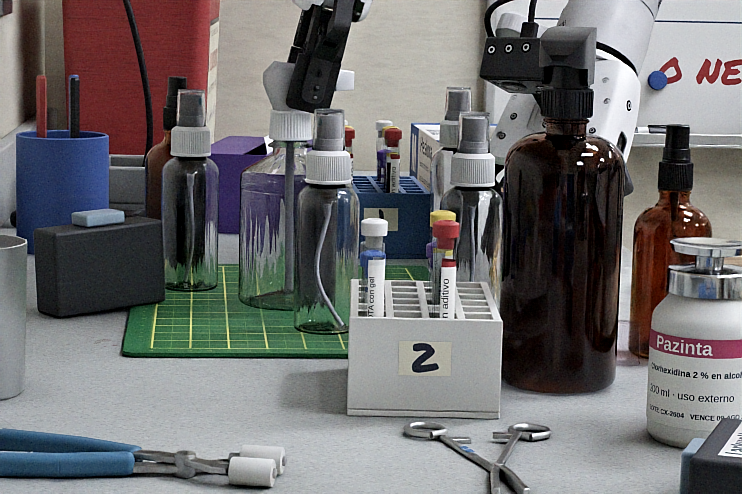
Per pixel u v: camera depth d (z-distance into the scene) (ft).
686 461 3.034
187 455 3.156
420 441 3.436
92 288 4.514
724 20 7.726
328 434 3.470
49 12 7.609
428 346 3.590
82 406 3.636
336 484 3.146
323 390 3.816
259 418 3.576
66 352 4.114
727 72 7.757
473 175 4.289
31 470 3.131
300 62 4.530
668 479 3.227
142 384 3.830
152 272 4.609
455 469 3.255
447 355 3.593
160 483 3.127
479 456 3.305
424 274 5.163
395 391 3.604
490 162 4.302
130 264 4.569
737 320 3.392
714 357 3.384
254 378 3.908
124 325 4.422
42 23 7.543
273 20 7.665
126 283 4.568
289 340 4.244
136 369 3.965
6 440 3.278
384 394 3.605
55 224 5.372
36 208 5.378
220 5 7.644
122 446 3.204
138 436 3.423
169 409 3.628
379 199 5.449
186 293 4.790
